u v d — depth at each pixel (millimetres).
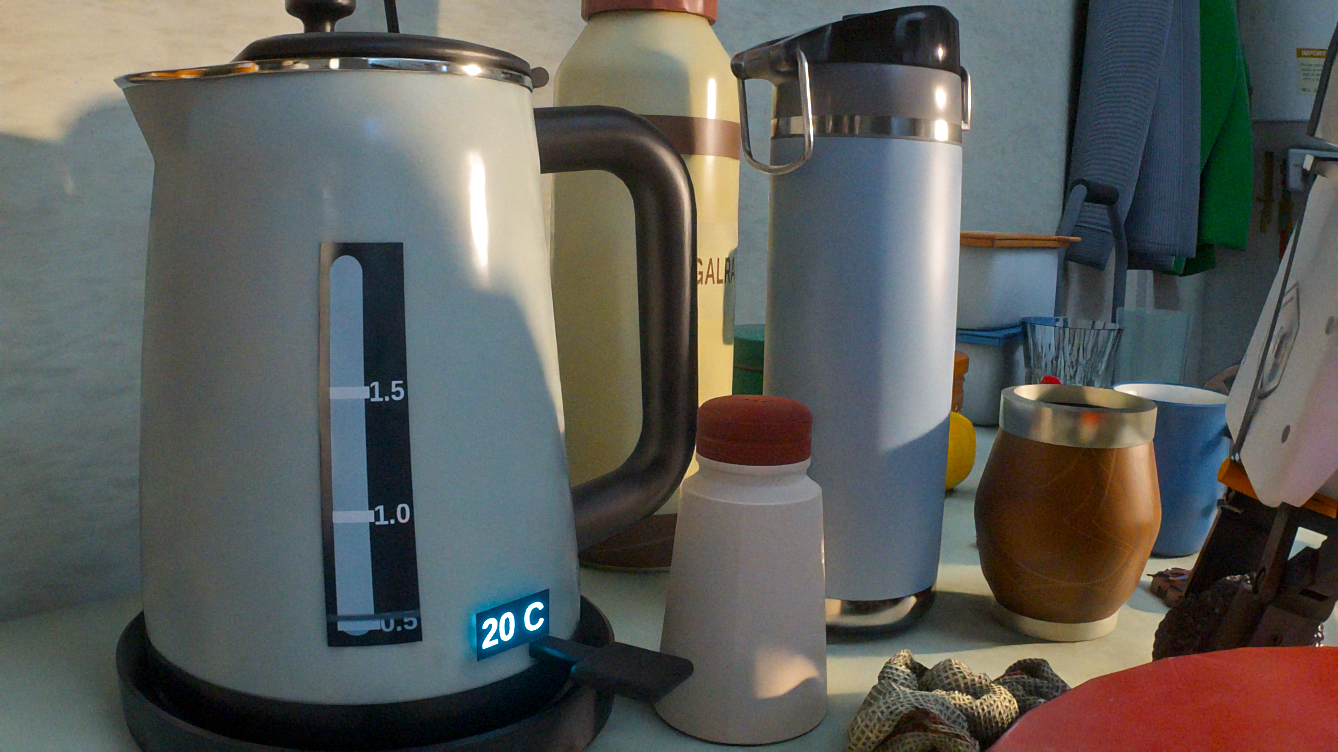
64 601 419
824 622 350
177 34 436
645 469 403
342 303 278
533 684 318
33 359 401
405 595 286
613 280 479
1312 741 145
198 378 283
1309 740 146
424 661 290
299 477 278
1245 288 2394
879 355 399
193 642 288
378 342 281
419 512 288
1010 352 863
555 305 504
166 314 292
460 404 295
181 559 289
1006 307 858
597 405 489
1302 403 265
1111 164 1347
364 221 279
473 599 299
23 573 403
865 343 399
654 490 402
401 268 283
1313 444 261
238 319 278
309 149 275
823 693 349
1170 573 469
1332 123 269
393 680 286
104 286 425
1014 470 415
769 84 807
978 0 1118
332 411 278
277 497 278
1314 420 260
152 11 423
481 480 301
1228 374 612
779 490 334
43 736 297
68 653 362
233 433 279
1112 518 393
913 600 420
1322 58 1827
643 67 464
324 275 277
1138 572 408
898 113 387
